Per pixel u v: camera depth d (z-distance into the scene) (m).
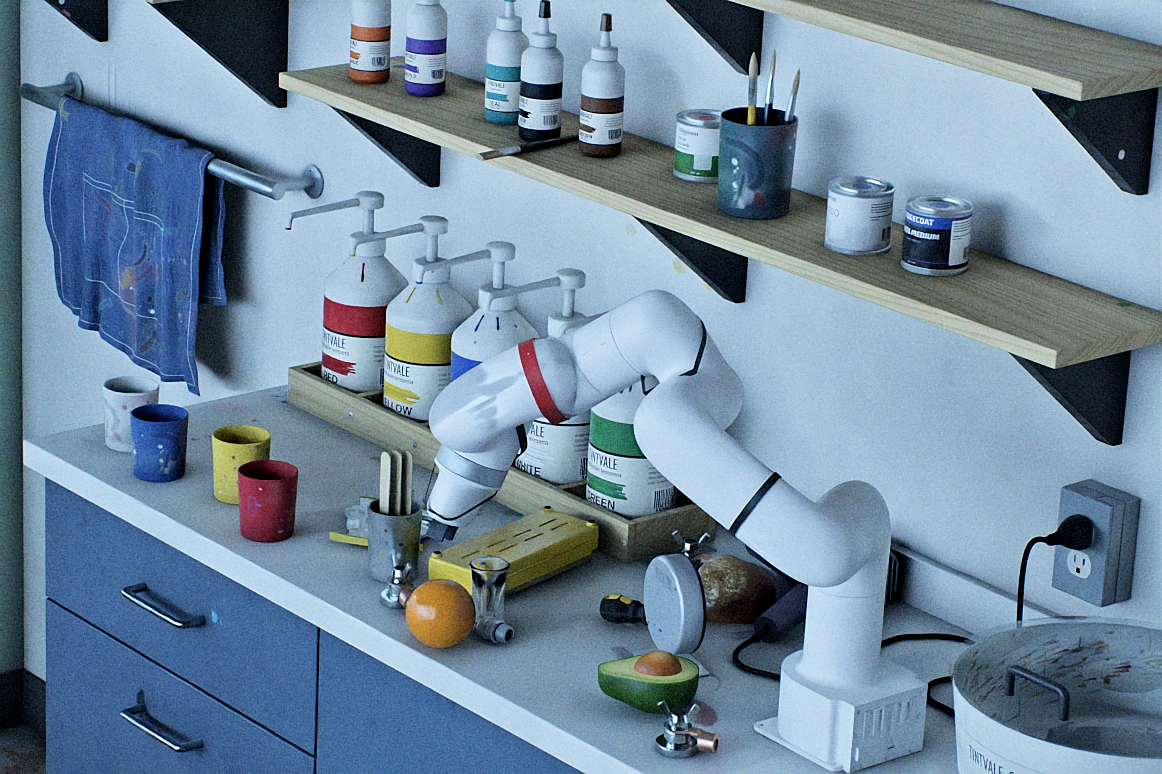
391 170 4.625
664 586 3.732
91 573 4.348
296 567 3.991
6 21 5.289
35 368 5.452
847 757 3.522
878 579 3.527
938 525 3.931
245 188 4.904
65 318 5.353
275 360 4.921
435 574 3.921
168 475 4.235
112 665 4.347
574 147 4.146
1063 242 3.705
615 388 3.567
